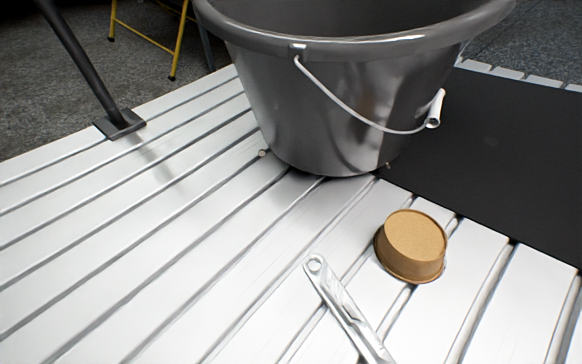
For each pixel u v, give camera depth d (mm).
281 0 517
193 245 411
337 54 263
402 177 469
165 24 2704
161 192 477
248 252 406
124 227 426
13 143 1683
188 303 363
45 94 1983
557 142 514
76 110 1872
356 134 372
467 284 364
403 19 509
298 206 454
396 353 320
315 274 363
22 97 1961
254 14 492
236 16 457
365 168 439
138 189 471
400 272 361
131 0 3051
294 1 528
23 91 2004
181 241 408
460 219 436
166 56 2324
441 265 374
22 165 512
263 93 365
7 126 1776
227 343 328
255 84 364
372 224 417
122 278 379
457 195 445
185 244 404
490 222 415
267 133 445
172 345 330
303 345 324
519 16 2556
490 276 383
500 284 365
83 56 480
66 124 1784
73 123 1789
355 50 260
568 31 2339
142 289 381
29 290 378
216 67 2211
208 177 483
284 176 480
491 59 2152
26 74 2136
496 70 670
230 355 321
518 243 401
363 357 313
